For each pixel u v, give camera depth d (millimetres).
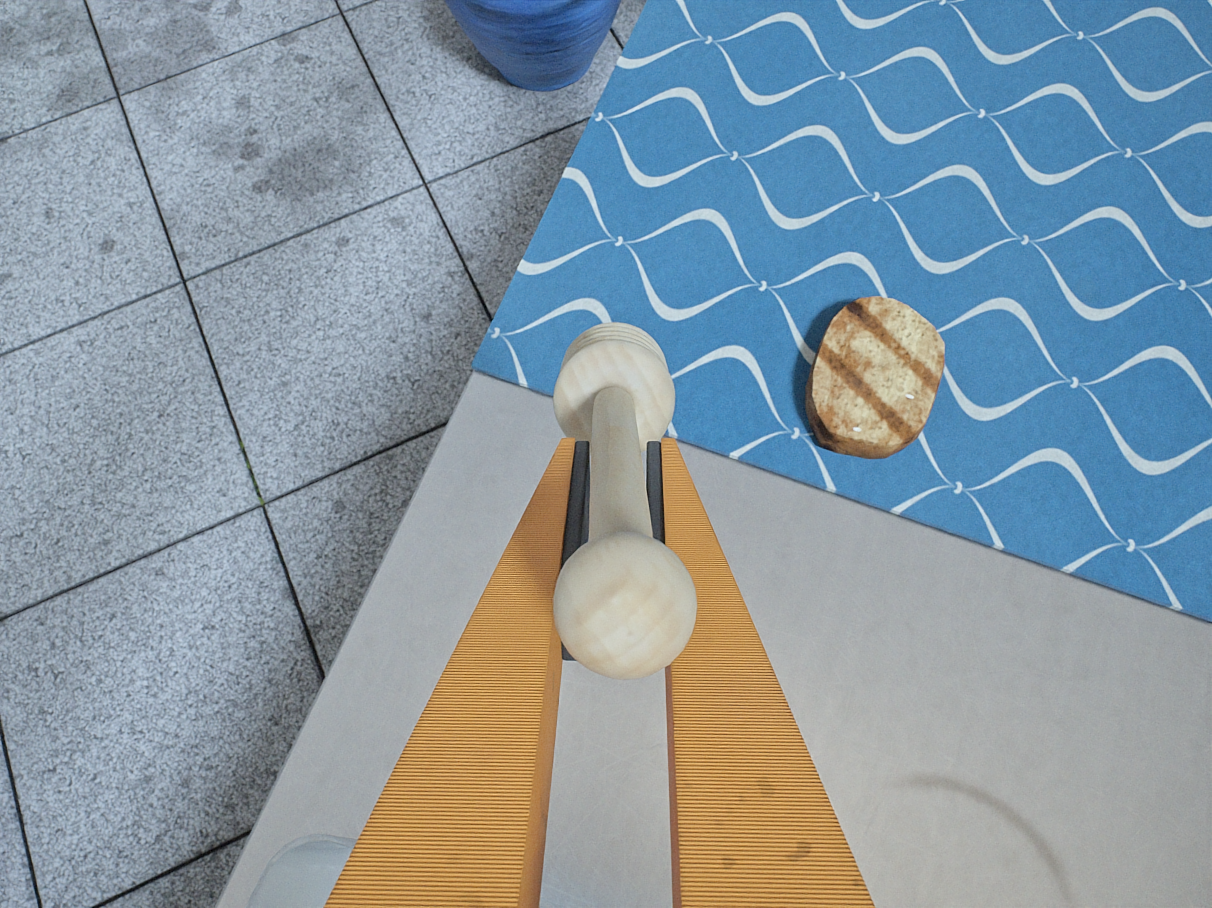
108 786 1182
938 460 379
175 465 1337
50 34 1640
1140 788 336
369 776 346
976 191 425
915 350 378
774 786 77
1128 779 337
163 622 1255
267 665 1230
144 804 1172
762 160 435
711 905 68
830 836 73
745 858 71
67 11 1658
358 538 1289
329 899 69
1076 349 395
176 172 1523
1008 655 354
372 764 348
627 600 74
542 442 392
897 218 421
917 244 416
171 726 1206
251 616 1254
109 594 1272
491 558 374
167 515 1310
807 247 418
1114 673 350
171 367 1394
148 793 1177
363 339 1400
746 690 87
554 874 332
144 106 1574
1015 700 348
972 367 394
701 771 79
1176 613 357
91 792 1180
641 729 349
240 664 1232
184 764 1188
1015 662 353
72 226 1492
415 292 1427
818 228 421
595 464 114
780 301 408
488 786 78
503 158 1512
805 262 415
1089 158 430
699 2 471
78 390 1386
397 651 362
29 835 1164
